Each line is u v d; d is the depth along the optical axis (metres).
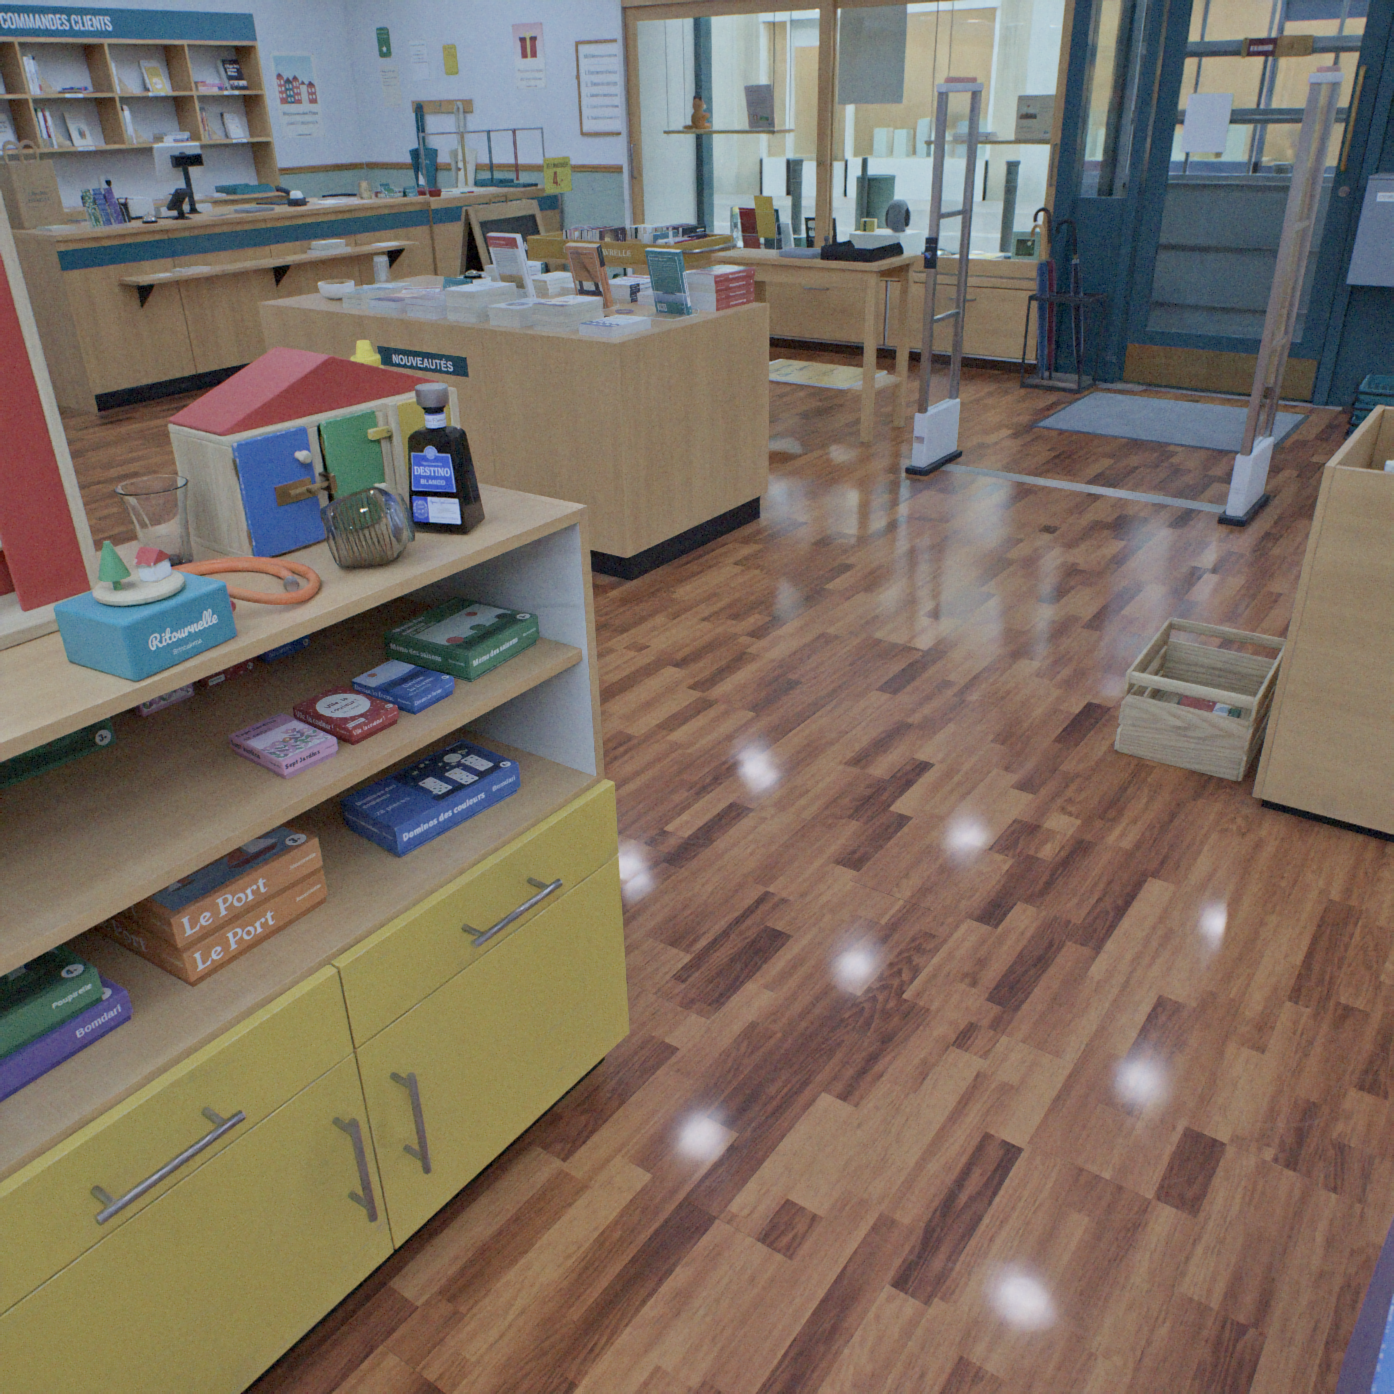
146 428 6.288
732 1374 1.570
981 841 2.664
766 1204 1.808
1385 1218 1.760
